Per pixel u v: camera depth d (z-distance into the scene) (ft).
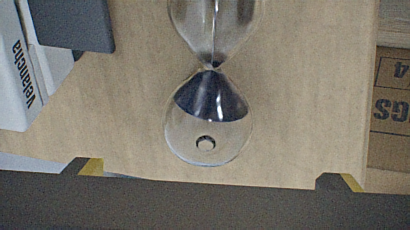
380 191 3.409
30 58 1.287
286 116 1.465
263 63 1.399
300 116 1.454
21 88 1.257
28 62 1.267
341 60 1.339
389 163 3.354
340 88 1.380
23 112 1.276
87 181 0.409
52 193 0.388
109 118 1.629
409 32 3.982
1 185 0.395
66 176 0.414
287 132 1.492
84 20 1.222
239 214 0.376
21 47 1.239
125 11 1.422
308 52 1.350
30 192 0.388
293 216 0.378
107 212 0.369
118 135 1.655
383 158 3.383
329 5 1.273
